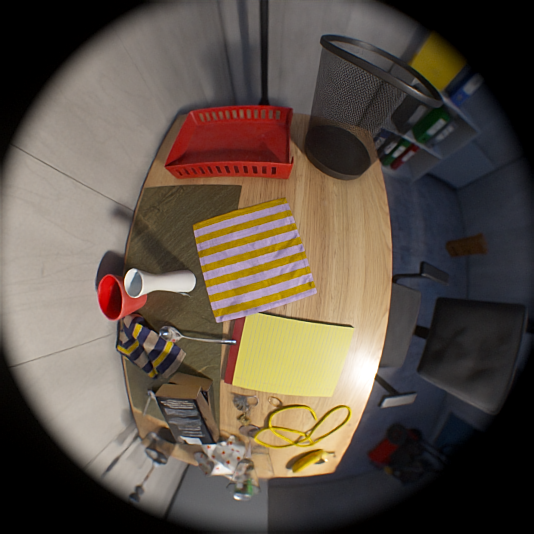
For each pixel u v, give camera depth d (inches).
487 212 30.29
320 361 12.13
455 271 42.23
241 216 14.02
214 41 14.68
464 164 29.19
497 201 24.08
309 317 12.99
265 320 12.65
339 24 10.69
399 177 46.18
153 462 7.02
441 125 18.63
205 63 16.54
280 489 26.53
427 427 30.79
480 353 8.14
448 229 44.77
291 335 12.48
